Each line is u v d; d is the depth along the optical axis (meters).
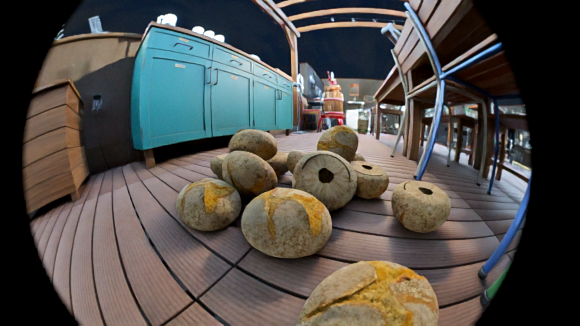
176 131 0.722
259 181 0.284
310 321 0.060
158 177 0.490
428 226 0.137
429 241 0.140
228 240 0.214
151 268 0.122
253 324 0.085
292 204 0.190
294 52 2.661
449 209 0.123
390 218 0.236
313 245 0.160
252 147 0.336
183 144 1.195
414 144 0.684
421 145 1.649
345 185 0.264
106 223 0.164
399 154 0.895
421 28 0.186
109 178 0.432
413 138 0.680
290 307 0.106
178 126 0.728
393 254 0.149
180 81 0.666
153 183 0.425
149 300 0.074
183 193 0.233
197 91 0.792
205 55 0.751
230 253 0.187
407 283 0.054
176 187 0.406
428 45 0.209
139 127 0.527
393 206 0.215
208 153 0.973
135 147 0.709
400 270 0.073
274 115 1.703
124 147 0.692
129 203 0.271
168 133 0.677
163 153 1.021
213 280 0.136
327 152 0.310
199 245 0.193
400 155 0.863
